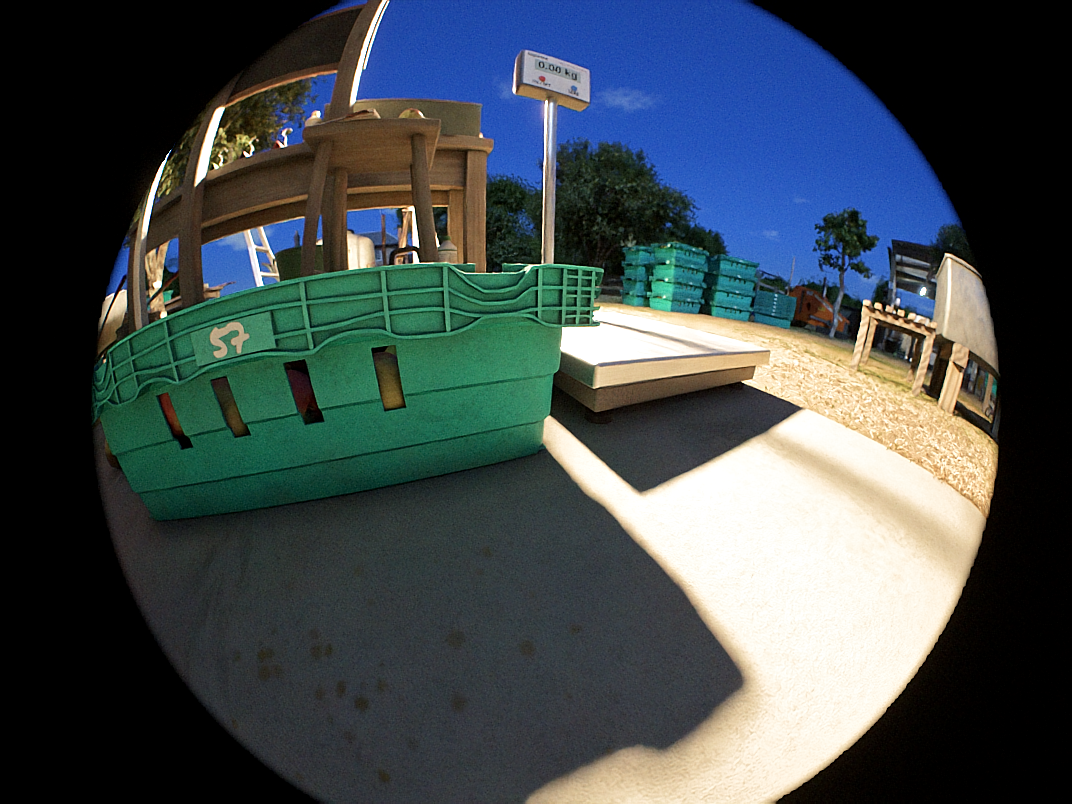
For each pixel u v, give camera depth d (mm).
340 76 400
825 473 266
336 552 174
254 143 1264
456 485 264
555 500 251
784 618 125
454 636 133
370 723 75
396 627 132
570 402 461
